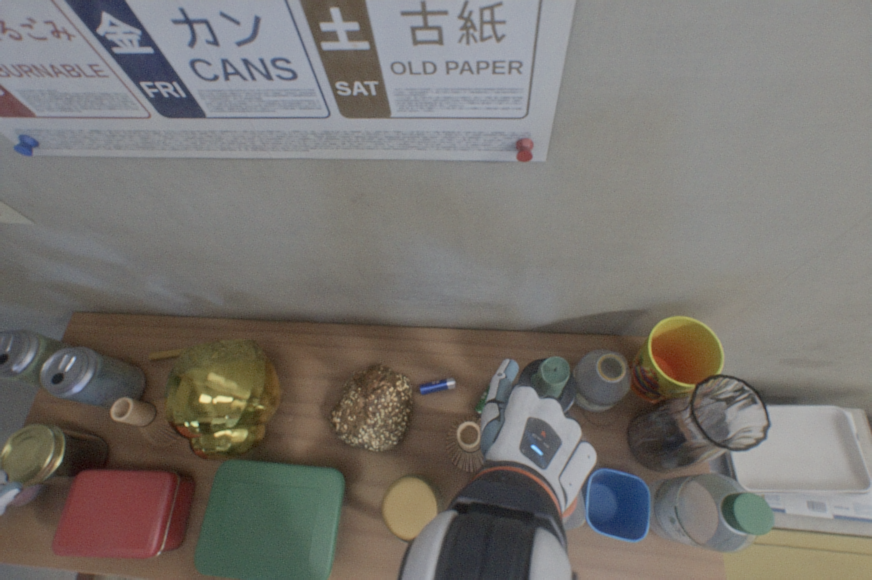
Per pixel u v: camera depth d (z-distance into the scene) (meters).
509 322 0.654
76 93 0.316
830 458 0.762
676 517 0.449
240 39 0.267
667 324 0.549
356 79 0.287
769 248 0.427
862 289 0.484
